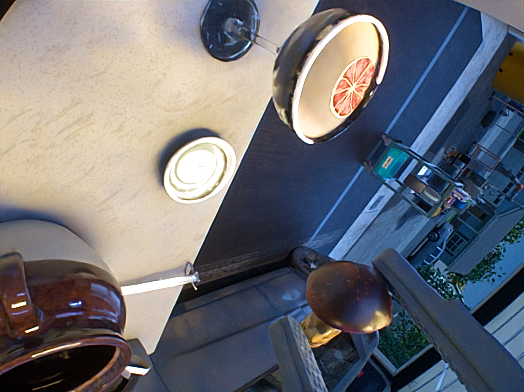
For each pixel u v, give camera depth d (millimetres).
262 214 2366
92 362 282
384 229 6379
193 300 2155
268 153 1879
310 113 202
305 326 135
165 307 548
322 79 186
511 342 2377
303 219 2995
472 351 73
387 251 116
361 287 97
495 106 5991
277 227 2717
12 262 170
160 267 452
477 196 6721
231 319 2132
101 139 259
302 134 199
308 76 176
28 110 201
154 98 267
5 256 177
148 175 322
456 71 3061
